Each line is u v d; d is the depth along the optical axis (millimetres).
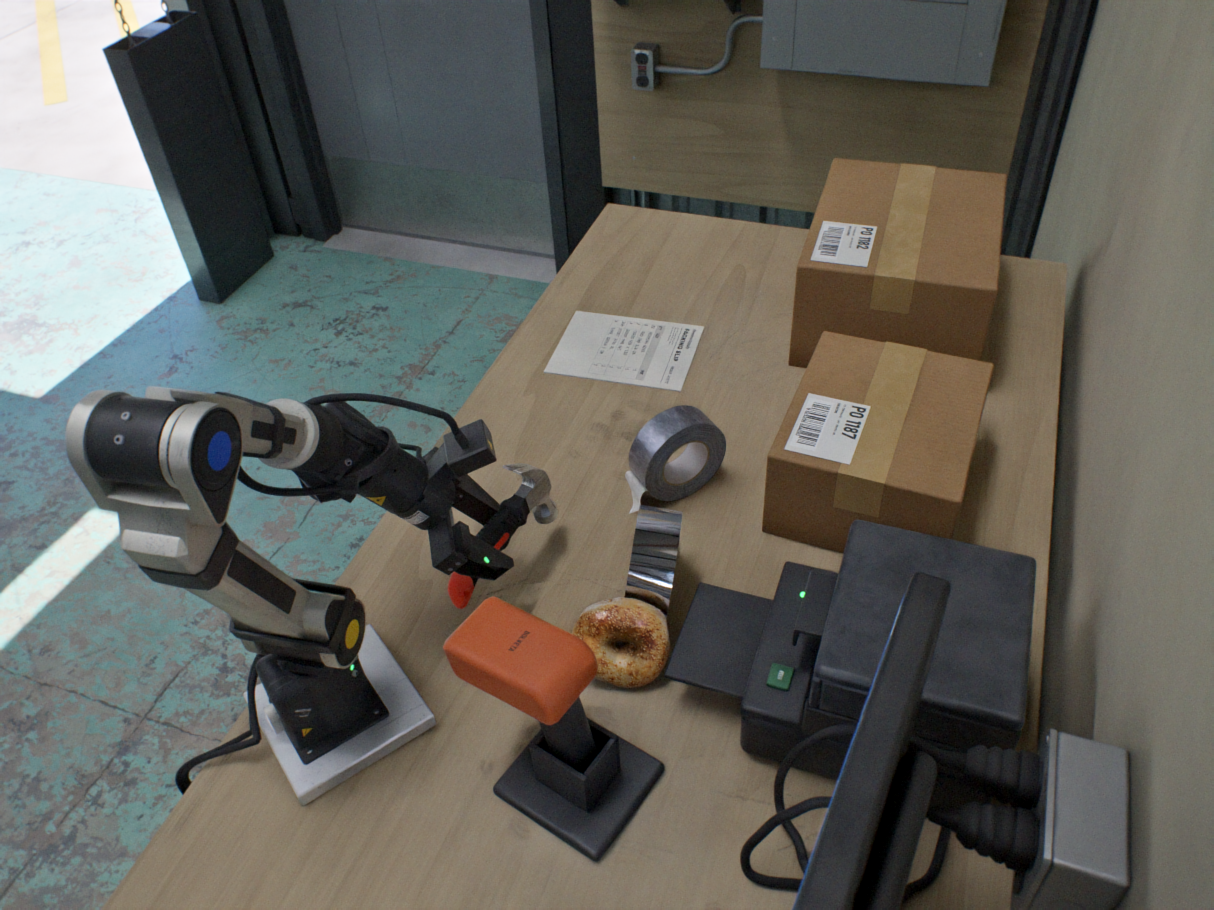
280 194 3367
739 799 907
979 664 804
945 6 2125
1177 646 636
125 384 2898
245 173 3172
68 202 3764
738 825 889
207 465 651
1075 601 1006
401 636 1066
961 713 780
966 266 1237
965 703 779
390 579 1126
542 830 896
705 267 1564
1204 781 538
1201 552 627
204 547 693
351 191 3360
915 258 1256
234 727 994
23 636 2228
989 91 2344
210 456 652
